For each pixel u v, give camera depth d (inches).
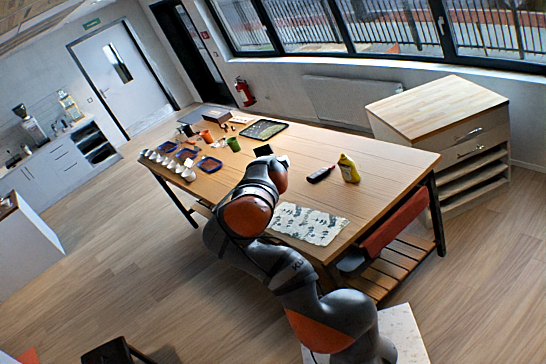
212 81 263.96
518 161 116.70
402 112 101.03
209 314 111.00
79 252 163.08
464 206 110.05
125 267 143.24
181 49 248.13
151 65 254.18
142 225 164.57
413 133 91.13
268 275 41.44
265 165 54.93
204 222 151.67
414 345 50.01
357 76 148.03
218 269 126.76
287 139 107.02
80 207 201.19
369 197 76.28
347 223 72.16
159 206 173.17
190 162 113.27
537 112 99.31
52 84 218.31
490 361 70.08
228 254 43.45
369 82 140.97
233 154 110.04
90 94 235.72
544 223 95.24
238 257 43.21
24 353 115.78
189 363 96.97
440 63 121.08
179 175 107.94
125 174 215.78
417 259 92.37
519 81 96.89
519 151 114.18
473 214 109.13
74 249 166.67
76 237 175.29
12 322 133.78
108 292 133.44
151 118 270.99
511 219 101.64
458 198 109.82
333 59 155.37
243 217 41.63
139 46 244.60
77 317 126.14
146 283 131.61
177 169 108.72
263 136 112.43
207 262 131.40
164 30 236.69
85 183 226.76
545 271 82.98
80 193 216.96
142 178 203.46
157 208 172.30
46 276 155.29
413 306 91.18
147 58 250.82
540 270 83.94
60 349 113.72
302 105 189.77
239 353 95.74
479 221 106.01
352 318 40.38
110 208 187.79
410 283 97.57
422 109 99.04
